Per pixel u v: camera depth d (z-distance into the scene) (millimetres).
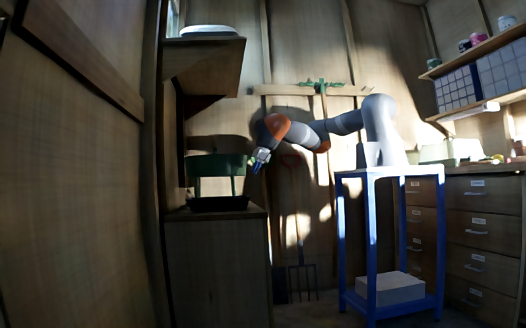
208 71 1508
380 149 1480
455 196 1482
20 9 308
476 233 1272
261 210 1210
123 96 761
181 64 1172
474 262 1322
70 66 460
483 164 1315
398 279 1509
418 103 2253
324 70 2174
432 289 1643
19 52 334
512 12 1466
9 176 326
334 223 1974
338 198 1661
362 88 2137
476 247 1317
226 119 2065
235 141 2063
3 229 303
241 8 2133
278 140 1507
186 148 1993
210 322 1079
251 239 1120
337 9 2228
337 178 1658
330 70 2180
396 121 2218
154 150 1027
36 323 328
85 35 502
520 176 1069
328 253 2090
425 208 1750
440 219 1388
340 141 2152
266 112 2066
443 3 2072
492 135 1823
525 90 1307
